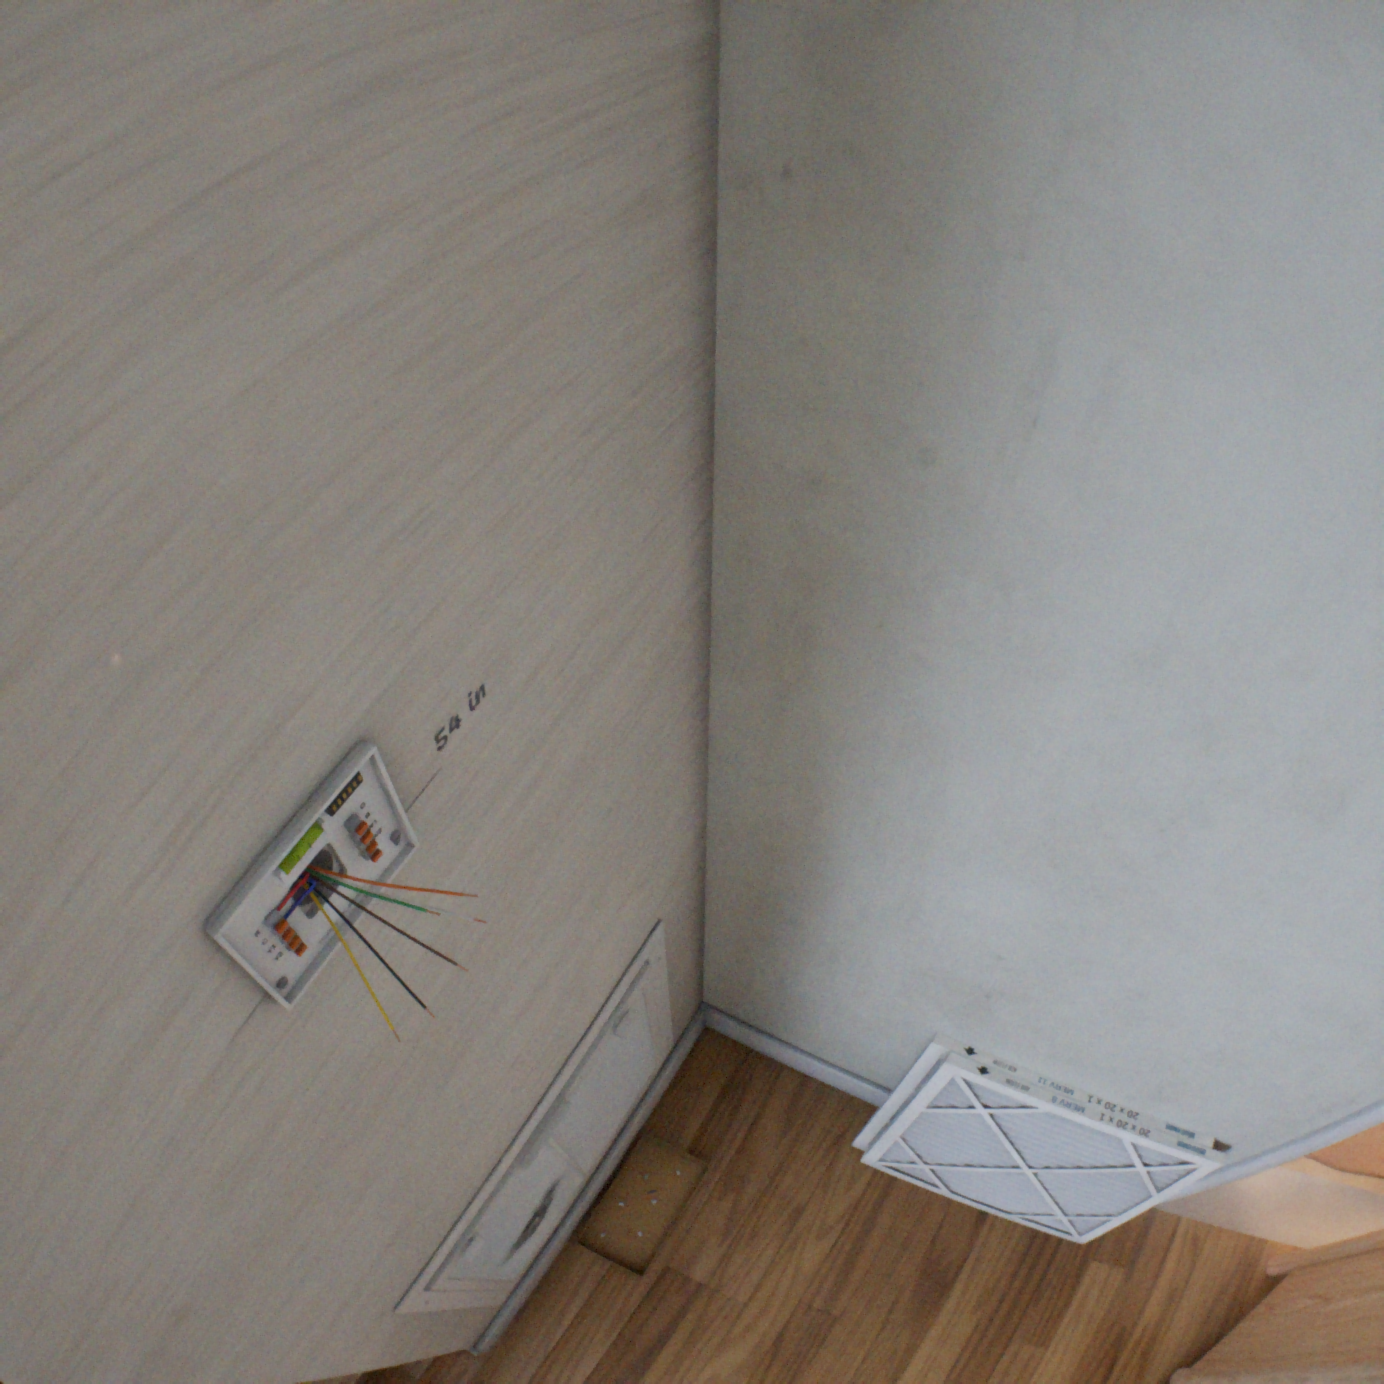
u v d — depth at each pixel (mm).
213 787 322
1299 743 543
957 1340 1251
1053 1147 1190
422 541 393
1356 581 439
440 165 297
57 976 261
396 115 265
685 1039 1560
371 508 353
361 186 269
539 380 423
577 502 506
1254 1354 913
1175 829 673
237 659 313
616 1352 1259
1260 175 322
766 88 428
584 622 574
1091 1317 1245
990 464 540
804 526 661
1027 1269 1332
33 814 237
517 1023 750
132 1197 324
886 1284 1339
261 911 370
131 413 227
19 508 201
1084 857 760
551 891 703
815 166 452
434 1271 798
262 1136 427
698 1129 1550
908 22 362
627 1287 1346
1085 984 913
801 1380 1219
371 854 433
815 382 564
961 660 674
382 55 243
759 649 789
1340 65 253
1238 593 498
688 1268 1373
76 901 265
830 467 609
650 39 366
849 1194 1460
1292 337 371
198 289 230
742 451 639
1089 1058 1041
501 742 535
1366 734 501
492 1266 1011
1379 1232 940
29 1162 253
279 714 346
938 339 497
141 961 306
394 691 417
